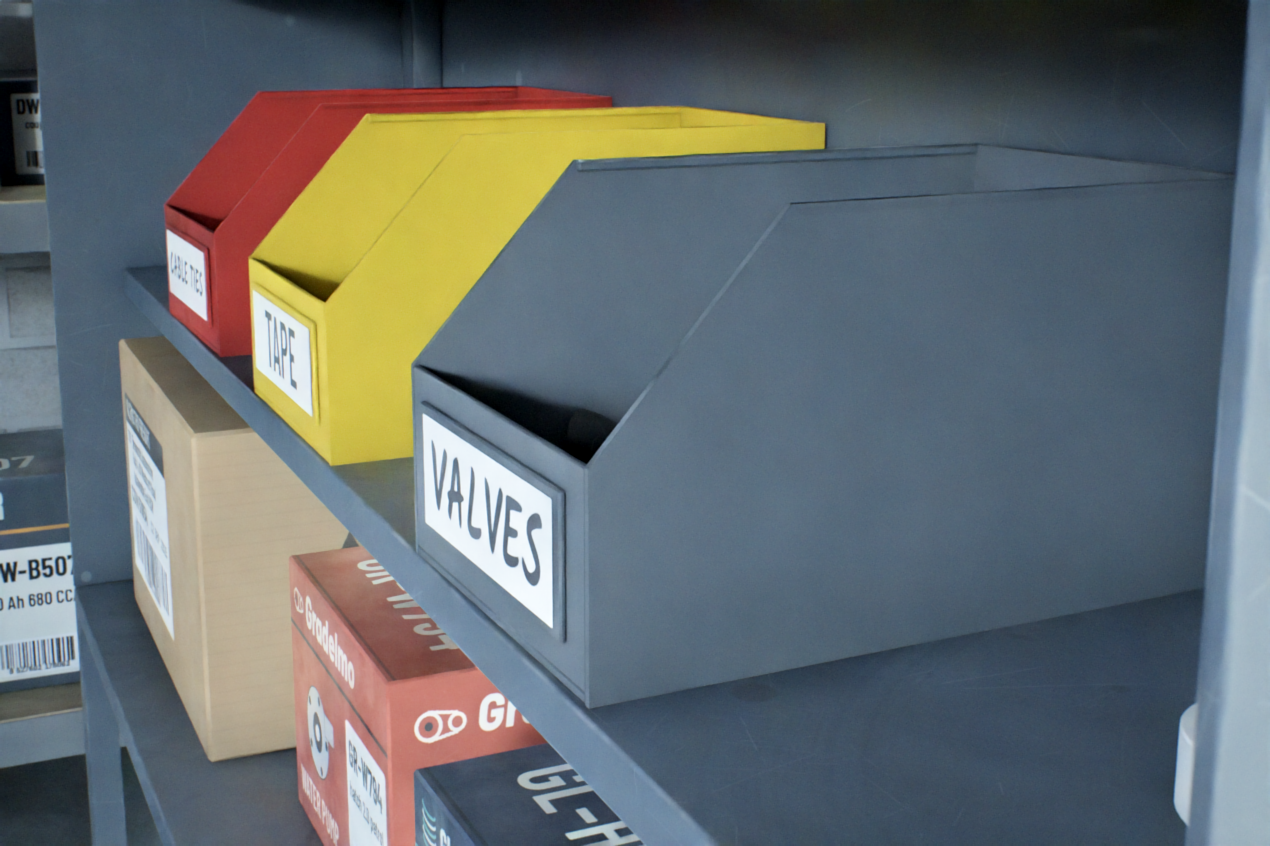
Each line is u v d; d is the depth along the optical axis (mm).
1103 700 469
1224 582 162
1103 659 498
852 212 470
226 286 916
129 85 1211
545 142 719
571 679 473
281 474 955
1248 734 166
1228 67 547
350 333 699
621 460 453
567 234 594
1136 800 410
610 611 460
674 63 917
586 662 462
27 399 1939
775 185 628
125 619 1198
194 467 935
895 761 431
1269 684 166
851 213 470
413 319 709
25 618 1606
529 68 1115
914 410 493
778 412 472
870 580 497
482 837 616
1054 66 626
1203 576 558
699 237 618
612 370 612
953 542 509
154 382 1059
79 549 1259
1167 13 570
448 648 767
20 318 1920
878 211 474
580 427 572
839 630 496
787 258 464
